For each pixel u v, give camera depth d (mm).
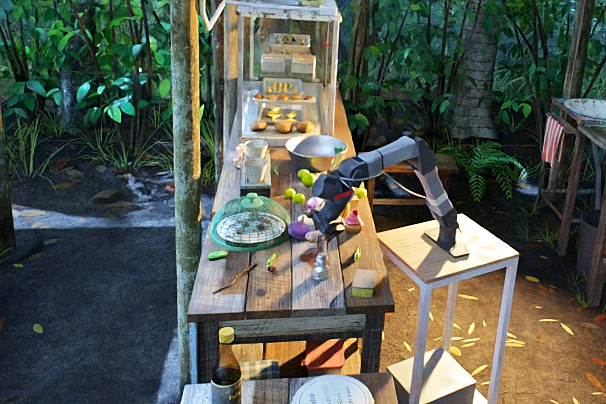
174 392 2575
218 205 2278
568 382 2865
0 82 4965
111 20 4268
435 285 2079
